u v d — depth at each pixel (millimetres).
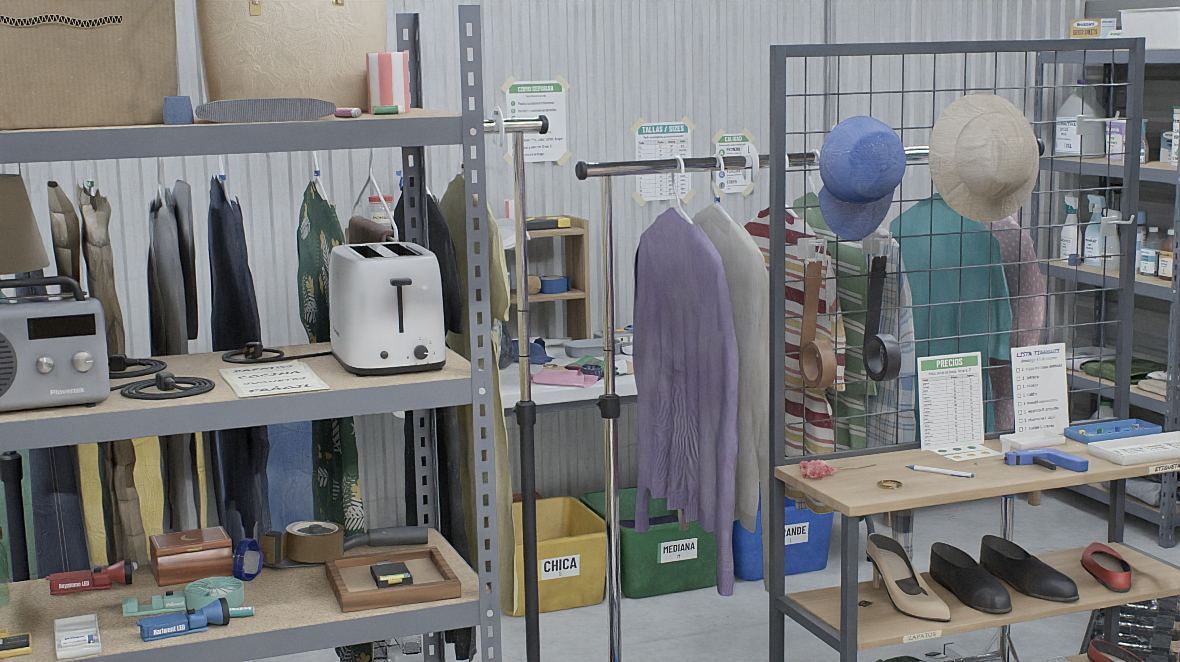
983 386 3489
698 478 3352
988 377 3450
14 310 2239
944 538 5475
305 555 2694
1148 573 3278
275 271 5077
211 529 2715
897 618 3052
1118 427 3348
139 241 4916
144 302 4953
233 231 2853
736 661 4416
